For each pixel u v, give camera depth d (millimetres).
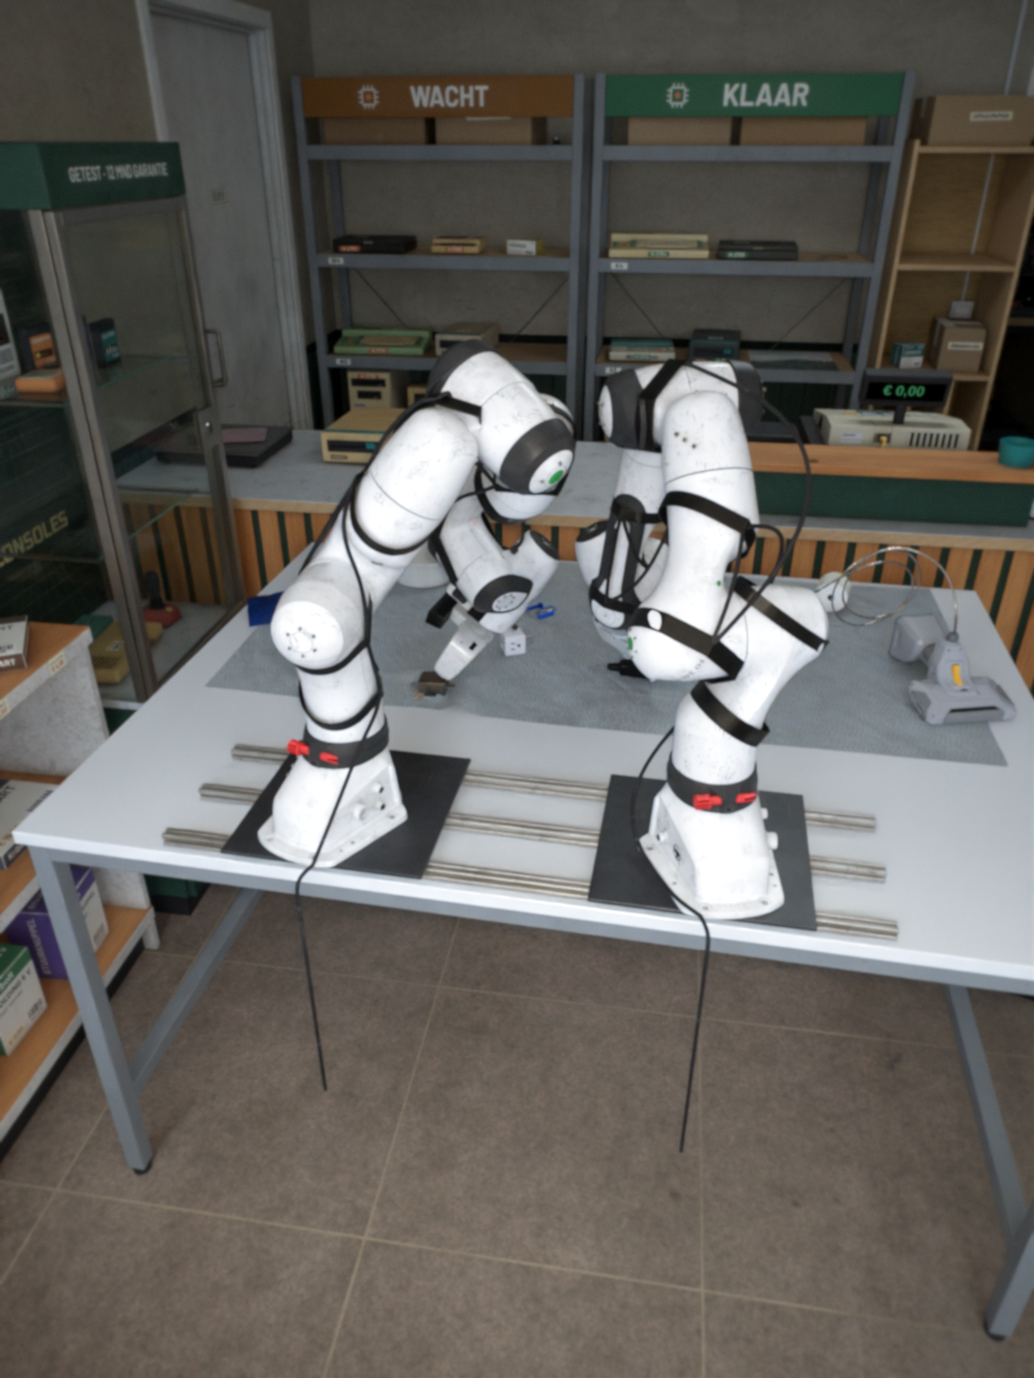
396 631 2025
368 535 1189
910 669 1881
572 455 1196
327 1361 1572
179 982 2275
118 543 1952
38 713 2062
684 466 1181
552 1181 1842
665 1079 2042
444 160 3911
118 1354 1580
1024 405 6129
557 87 3385
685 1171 1860
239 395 3509
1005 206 3587
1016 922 1277
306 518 2531
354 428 2747
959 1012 1922
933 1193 1822
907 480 2293
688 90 3330
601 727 1696
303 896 2533
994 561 2304
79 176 1722
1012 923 1275
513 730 1689
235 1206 1799
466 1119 1958
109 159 1808
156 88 2685
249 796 1488
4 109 2114
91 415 1827
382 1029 2156
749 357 3922
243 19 3169
